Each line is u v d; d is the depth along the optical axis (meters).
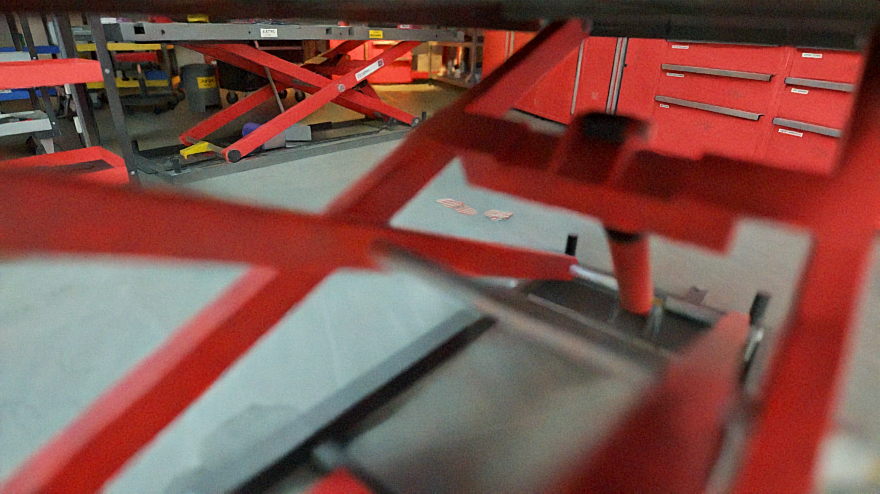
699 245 0.503
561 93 3.554
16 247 0.309
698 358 0.340
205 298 1.183
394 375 0.847
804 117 1.878
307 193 1.979
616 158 0.544
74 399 0.840
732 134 2.216
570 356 1.006
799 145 1.914
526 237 1.601
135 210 0.364
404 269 0.551
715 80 2.266
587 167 0.576
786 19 0.510
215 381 0.543
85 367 0.923
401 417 0.833
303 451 0.710
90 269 1.307
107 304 1.142
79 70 1.256
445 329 1.004
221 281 1.267
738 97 2.158
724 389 0.269
